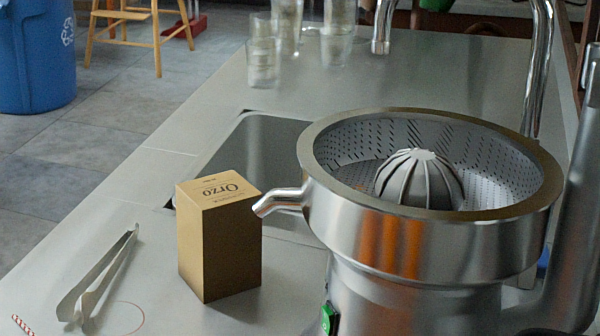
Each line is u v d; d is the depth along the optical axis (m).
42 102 3.579
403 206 0.523
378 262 0.541
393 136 0.687
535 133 0.924
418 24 1.831
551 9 0.874
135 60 4.290
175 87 3.843
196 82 3.895
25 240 2.544
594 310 0.559
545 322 0.575
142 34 4.772
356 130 0.682
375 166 0.676
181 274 0.864
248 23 4.875
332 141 0.671
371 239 0.538
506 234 0.511
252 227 0.811
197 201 0.795
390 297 0.571
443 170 0.578
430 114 0.669
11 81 3.530
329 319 0.623
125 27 4.555
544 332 0.486
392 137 0.688
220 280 0.816
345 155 0.685
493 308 0.580
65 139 3.311
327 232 0.574
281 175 1.321
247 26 4.812
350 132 0.680
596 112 0.514
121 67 4.187
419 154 0.595
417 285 0.542
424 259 0.521
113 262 0.863
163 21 5.032
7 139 3.345
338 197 0.552
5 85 3.549
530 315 0.586
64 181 2.934
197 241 0.802
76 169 3.027
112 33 4.691
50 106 3.605
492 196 0.615
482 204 0.604
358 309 0.598
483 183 0.636
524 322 0.586
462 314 0.564
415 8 1.825
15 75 3.514
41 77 3.534
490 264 0.518
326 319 0.630
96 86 3.922
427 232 0.513
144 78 3.996
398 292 0.564
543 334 0.486
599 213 0.530
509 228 0.509
